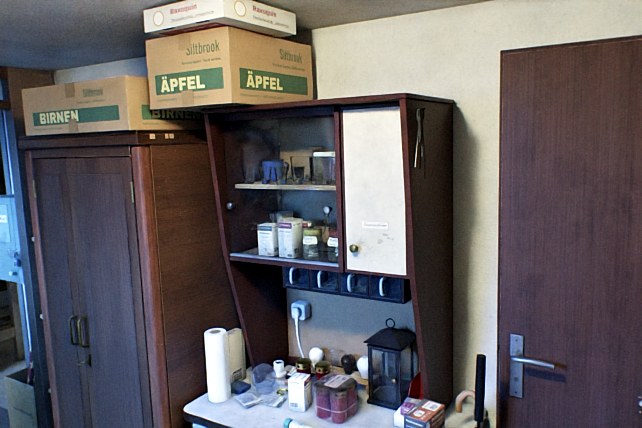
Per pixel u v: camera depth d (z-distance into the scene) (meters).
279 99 1.814
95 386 2.093
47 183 2.078
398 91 1.905
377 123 1.576
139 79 1.776
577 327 1.626
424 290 1.637
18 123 2.746
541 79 1.585
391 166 1.571
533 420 1.733
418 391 1.966
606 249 1.556
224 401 1.996
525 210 1.658
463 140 1.808
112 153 1.859
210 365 1.972
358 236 1.660
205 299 2.088
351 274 1.869
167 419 1.940
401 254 1.593
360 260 1.668
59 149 2.012
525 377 1.728
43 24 1.813
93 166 1.924
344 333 2.142
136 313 1.909
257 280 2.093
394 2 1.681
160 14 1.599
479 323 1.865
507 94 1.640
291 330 2.279
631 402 1.576
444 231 1.778
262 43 1.724
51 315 2.191
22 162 2.772
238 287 1.996
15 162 2.765
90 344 2.078
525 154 1.636
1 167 5.971
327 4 1.677
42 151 2.070
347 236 1.680
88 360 2.085
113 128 1.796
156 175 1.854
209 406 1.962
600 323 1.591
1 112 3.205
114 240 1.914
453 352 1.929
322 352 2.143
